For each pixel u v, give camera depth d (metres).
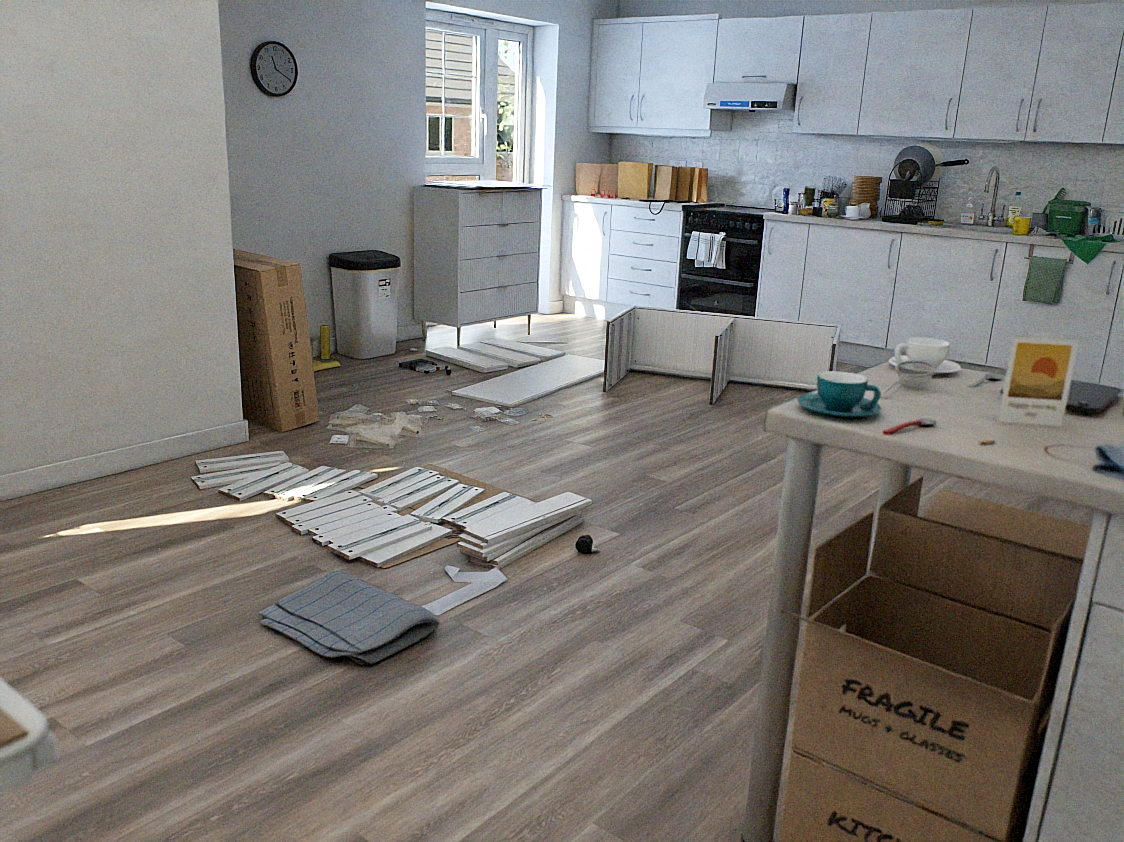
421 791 2.049
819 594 1.759
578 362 5.894
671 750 2.221
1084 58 5.238
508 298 6.421
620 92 7.136
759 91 6.320
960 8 5.866
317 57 5.412
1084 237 5.192
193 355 3.962
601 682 2.486
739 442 4.513
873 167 6.384
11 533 3.219
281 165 5.381
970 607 1.813
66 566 3.000
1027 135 5.490
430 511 3.494
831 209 6.055
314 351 5.814
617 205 7.043
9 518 3.336
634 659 2.602
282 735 2.217
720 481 3.986
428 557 3.168
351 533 3.280
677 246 6.791
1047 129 5.420
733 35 6.486
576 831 1.951
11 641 2.563
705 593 2.997
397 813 1.981
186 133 3.735
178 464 3.924
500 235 6.227
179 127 3.708
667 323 5.662
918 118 5.845
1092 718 1.447
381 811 1.985
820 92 6.192
